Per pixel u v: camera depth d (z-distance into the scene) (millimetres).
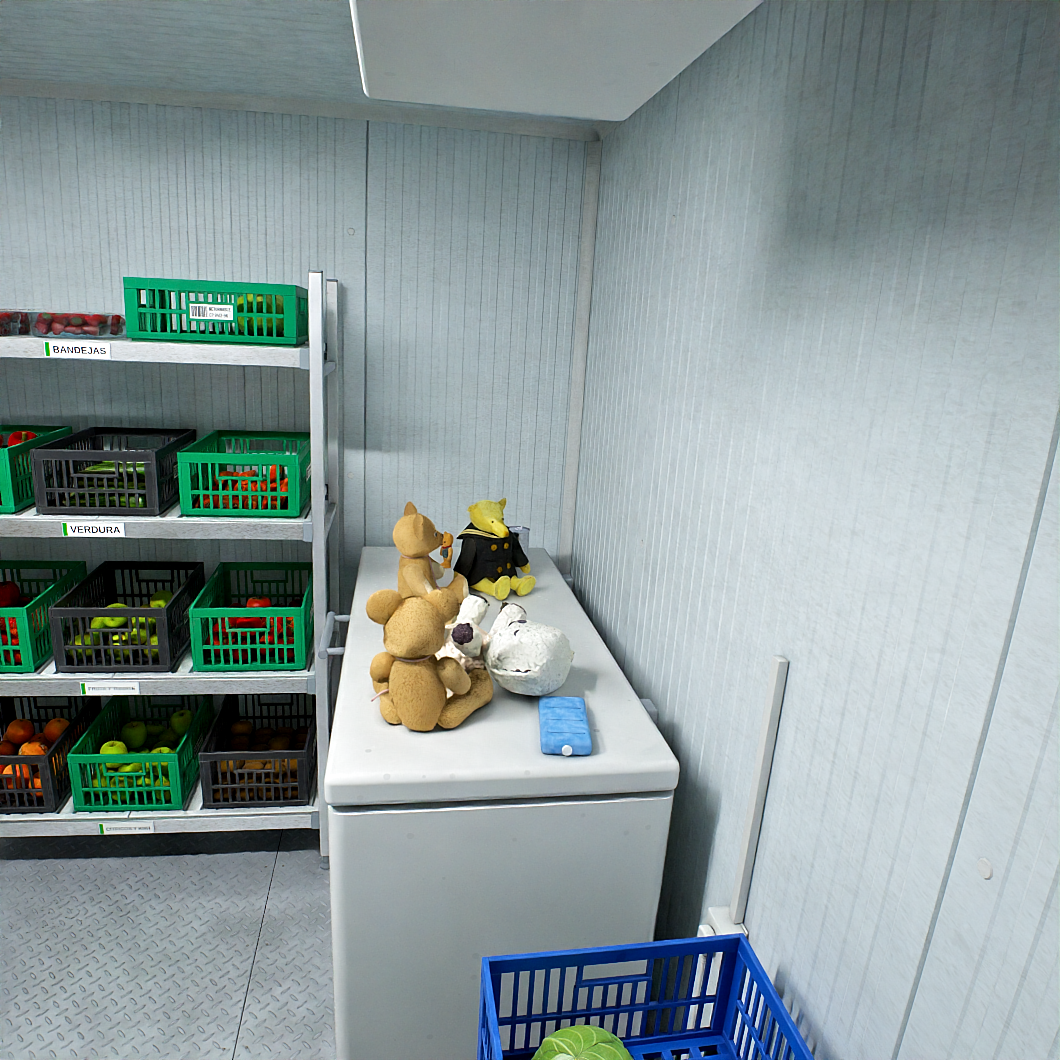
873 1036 901
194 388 2270
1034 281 690
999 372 731
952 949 776
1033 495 689
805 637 1088
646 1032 1707
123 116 2045
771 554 1193
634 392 1906
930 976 807
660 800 1309
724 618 1366
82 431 2089
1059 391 661
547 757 1292
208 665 2012
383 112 2140
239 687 2006
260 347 1787
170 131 2073
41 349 1709
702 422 1477
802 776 1087
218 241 2172
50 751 2032
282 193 2164
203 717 2363
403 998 1340
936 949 800
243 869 2167
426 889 1283
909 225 868
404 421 2399
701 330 1483
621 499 2010
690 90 1543
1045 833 666
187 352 1763
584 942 1369
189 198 2127
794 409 1130
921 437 846
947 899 787
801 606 1104
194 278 2187
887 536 908
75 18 1520
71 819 2045
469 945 1330
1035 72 682
